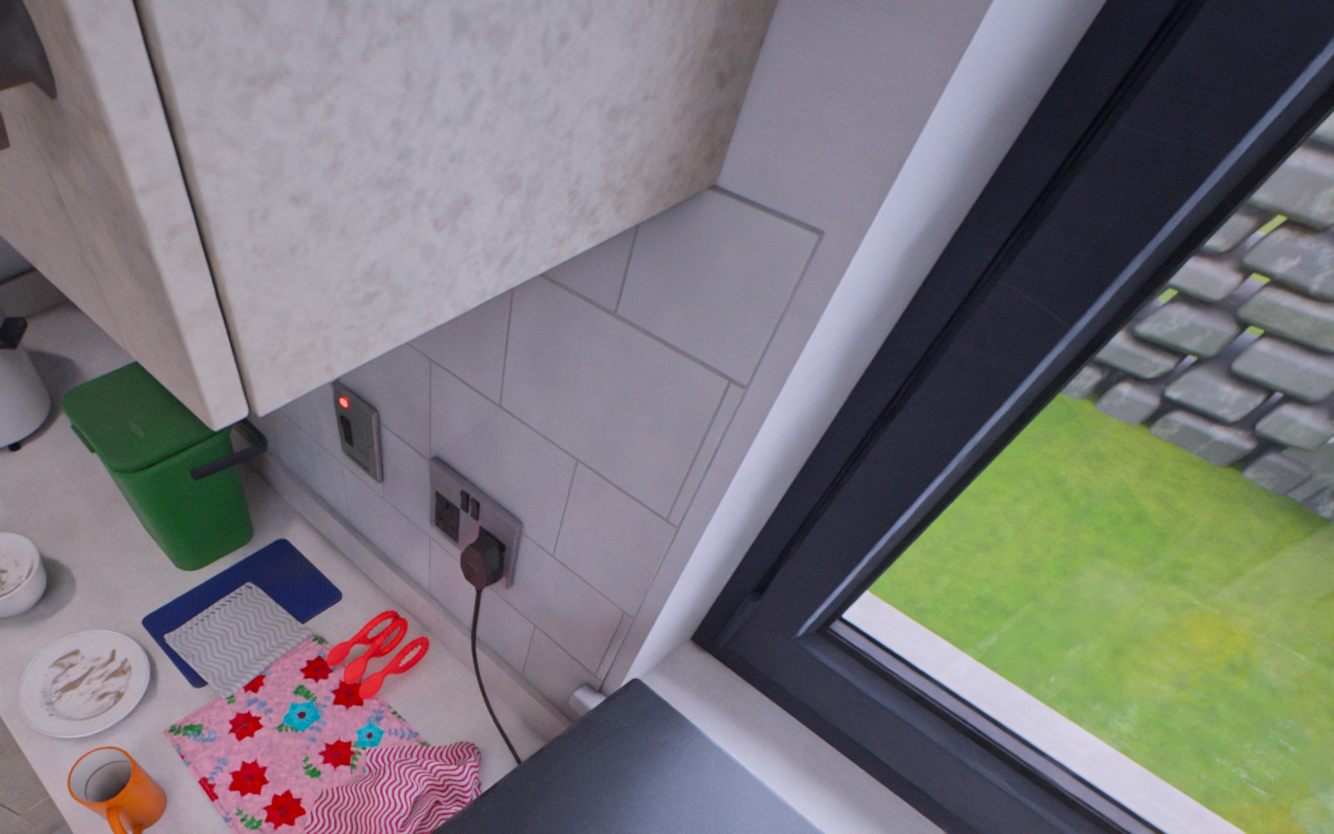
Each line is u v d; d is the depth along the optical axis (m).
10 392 0.981
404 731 0.781
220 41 0.149
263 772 0.760
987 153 0.287
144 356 0.230
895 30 0.227
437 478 0.612
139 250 0.175
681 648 0.659
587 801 0.371
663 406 0.384
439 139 0.198
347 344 0.229
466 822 0.367
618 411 0.411
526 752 0.768
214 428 0.221
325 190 0.187
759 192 0.287
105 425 0.750
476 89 0.194
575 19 0.199
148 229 0.167
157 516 0.804
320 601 0.878
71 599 0.897
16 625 0.878
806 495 0.474
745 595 0.574
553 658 0.662
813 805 0.577
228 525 0.882
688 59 0.237
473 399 0.514
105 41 0.137
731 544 0.493
